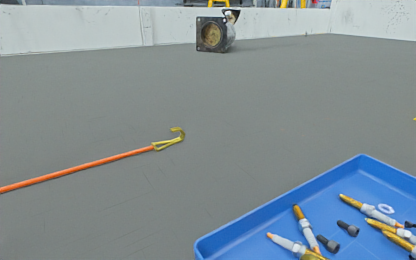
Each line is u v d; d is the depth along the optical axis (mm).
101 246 276
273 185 374
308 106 678
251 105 681
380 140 506
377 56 1410
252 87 836
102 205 333
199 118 598
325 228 297
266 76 972
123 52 1451
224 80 913
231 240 275
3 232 292
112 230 296
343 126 565
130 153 441
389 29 2278
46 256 265
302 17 2449
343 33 2642
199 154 451
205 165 420
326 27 2712
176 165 419
